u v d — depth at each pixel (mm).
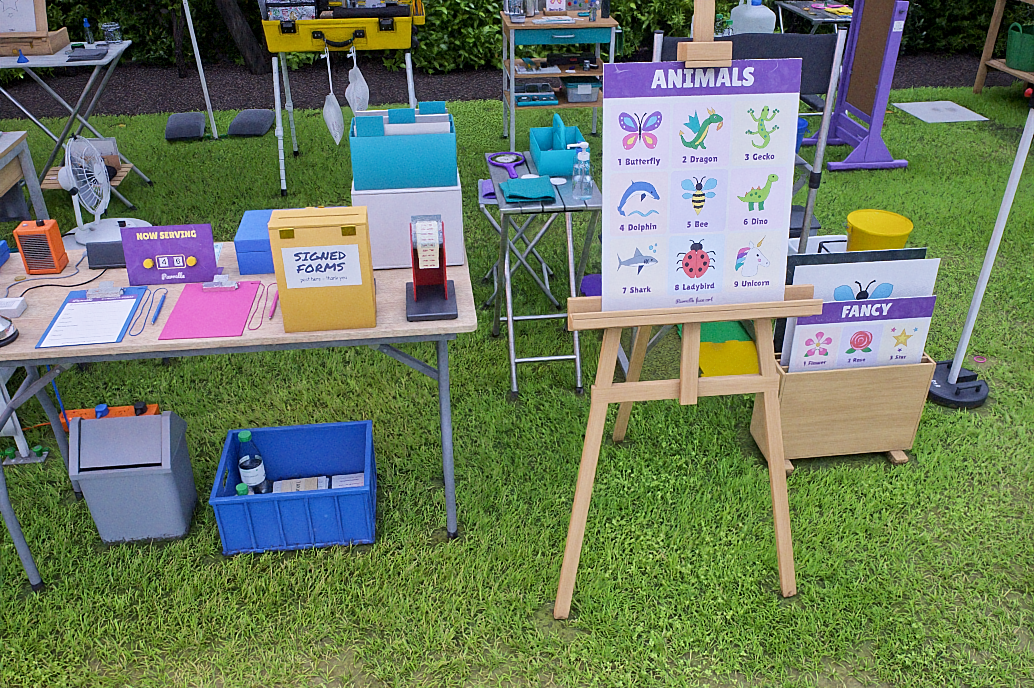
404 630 2057
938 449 2655
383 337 1860
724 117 1711
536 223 4145
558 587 2064
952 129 5390
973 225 4101
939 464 2592
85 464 2159
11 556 2235
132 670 1955
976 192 4460
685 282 1813
